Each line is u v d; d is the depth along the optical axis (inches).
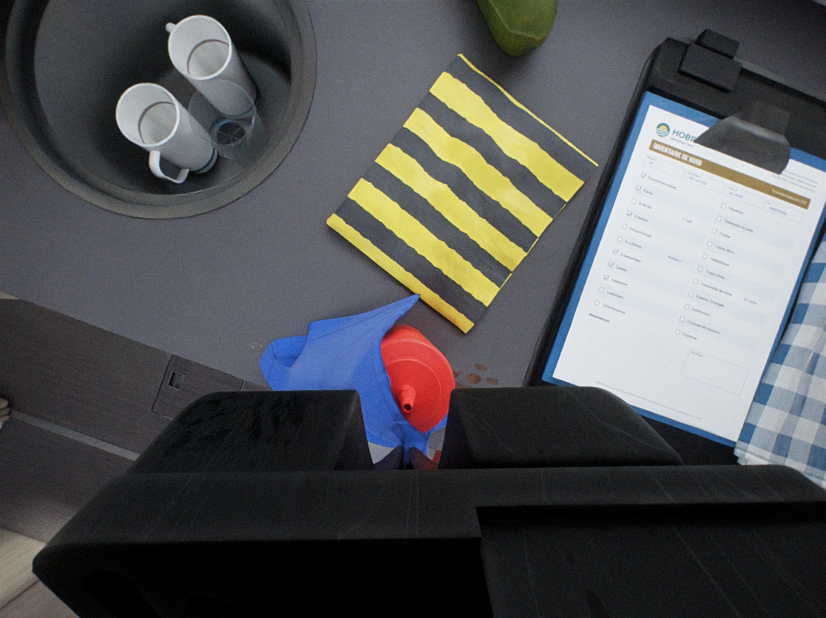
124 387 47.83
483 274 12.41
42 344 47.41
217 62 16.36
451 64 12.22
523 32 10.79
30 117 12.39
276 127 17.57
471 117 12.25
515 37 10.97
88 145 13.75
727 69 12.16
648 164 12.13
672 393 12.30
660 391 12.29
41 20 12.39
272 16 13.61
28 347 47.37
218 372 48.11
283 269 12.48
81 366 47.61
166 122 16.30
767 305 12.33
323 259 12.50
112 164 14.44
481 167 12.31
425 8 12.34
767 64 12.68
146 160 17.02
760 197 12.25
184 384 48.05
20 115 12.06
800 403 12.36
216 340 12.49
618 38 12.53
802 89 12.66
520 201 12.40
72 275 12.31
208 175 17.55
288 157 12.37
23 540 47.36
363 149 12.43
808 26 12.68
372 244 12.09
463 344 12.70
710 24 12.60
